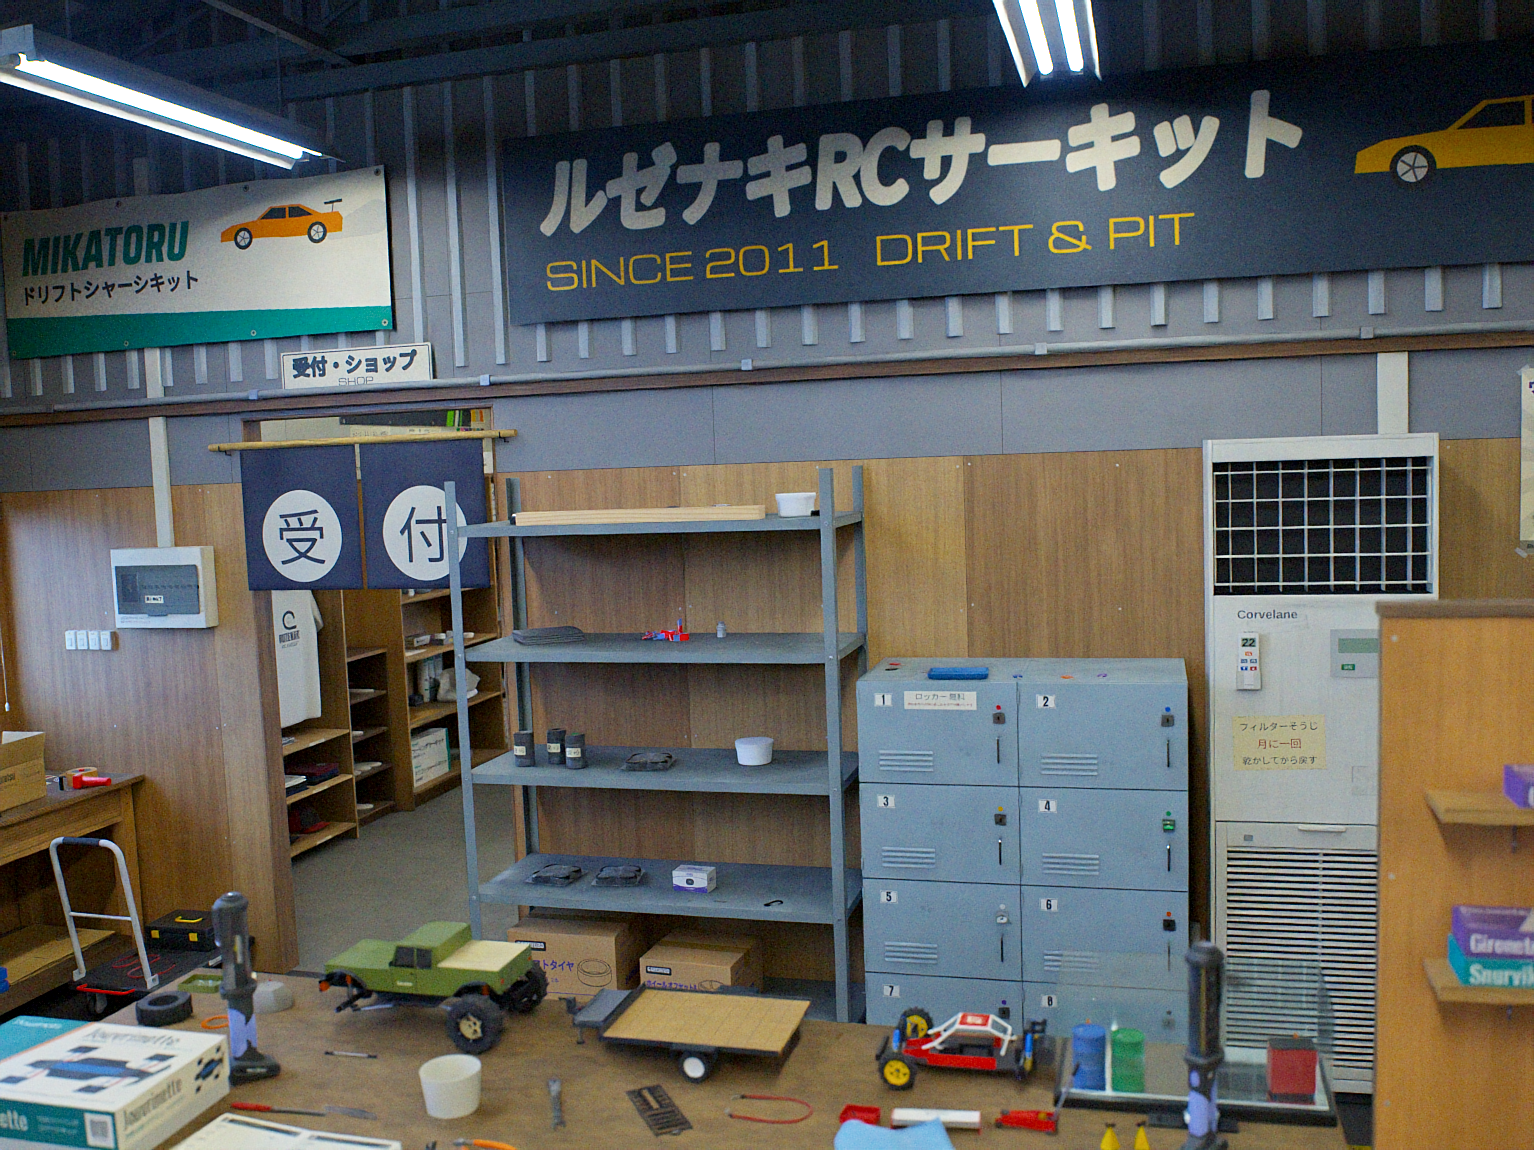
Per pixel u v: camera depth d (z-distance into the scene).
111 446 5.000
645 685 4.506
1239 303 3.900
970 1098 2.310
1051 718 3.710
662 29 4.226
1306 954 3.735
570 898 4.162
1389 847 1.961
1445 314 3.754
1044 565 4.120
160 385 4.895
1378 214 3.736
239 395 4.762
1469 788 1.924
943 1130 2.180
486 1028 2.541
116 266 4.882
